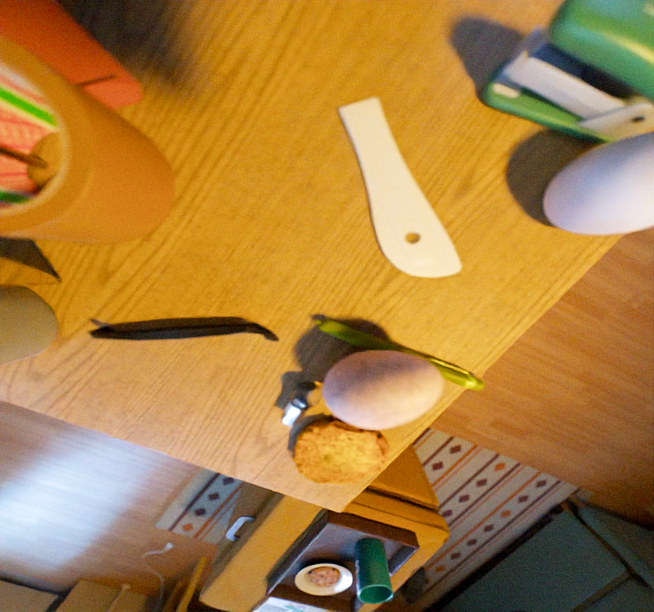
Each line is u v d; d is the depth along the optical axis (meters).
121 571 1.196
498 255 0.166
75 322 0.168
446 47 0.138
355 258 0.164
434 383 0.126
